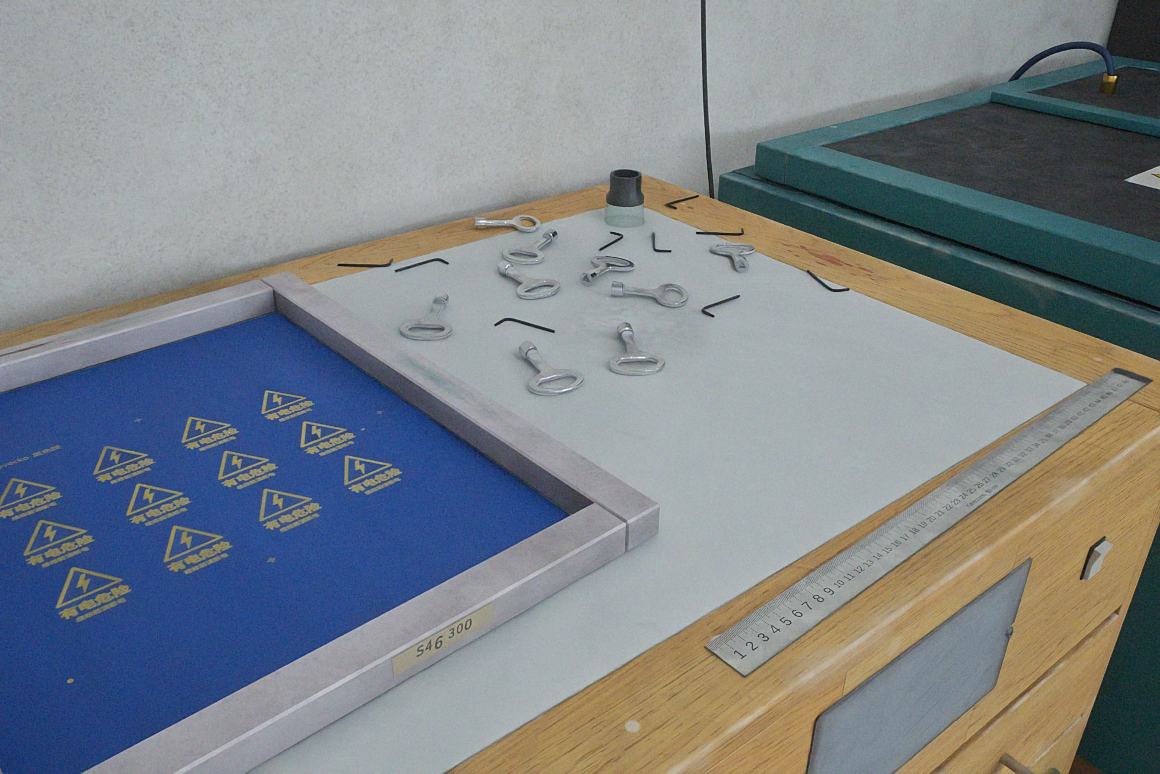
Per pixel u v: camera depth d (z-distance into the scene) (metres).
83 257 0.941
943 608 0.647
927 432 0.753
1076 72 1.750
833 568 0.610
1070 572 0.791
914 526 0.648
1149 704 1.106
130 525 0.643
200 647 0.548
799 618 0.571
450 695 0.521
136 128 0.926
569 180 1.282
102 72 0.890
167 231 0.981
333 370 0.829
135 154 0.934
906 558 0.620
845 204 1.253
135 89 0.913
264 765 0.481
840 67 1.538
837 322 0.921
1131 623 1.093
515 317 0.924
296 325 0.903
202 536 0.634
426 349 0.866
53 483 0.683
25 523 0.644
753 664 0.539
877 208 1.216
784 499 0.676
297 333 0.889
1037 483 0.695
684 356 0.858
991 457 0.720
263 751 0.476
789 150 1.307
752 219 1.161
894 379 0.826
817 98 1.532
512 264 1.036
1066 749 1.009
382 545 0.628
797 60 1.469
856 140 1.363
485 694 0.522
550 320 0.919
